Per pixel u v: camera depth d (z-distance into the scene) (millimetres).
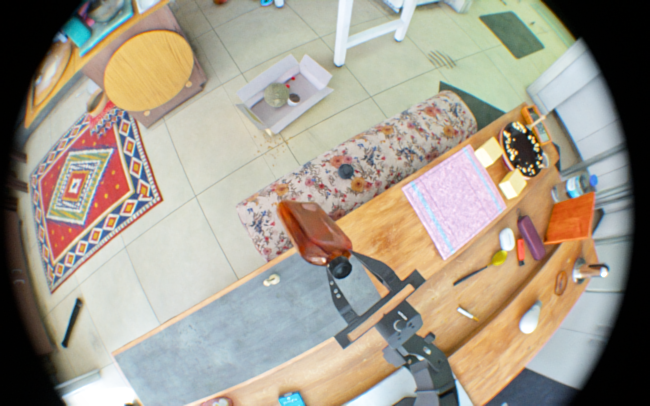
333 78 1657
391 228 668
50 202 1513
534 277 649
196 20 1764
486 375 604
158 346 612
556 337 999
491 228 705
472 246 697
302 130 1597
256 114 1610
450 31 1764
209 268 1471
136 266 1463
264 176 1552
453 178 686
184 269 1467
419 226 670
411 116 1151
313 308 638
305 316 634
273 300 640
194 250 1485
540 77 1470
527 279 672
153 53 1073
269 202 1074
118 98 1147
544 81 1456
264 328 628
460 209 673
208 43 1714
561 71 1240
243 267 1474
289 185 1087
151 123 1588
